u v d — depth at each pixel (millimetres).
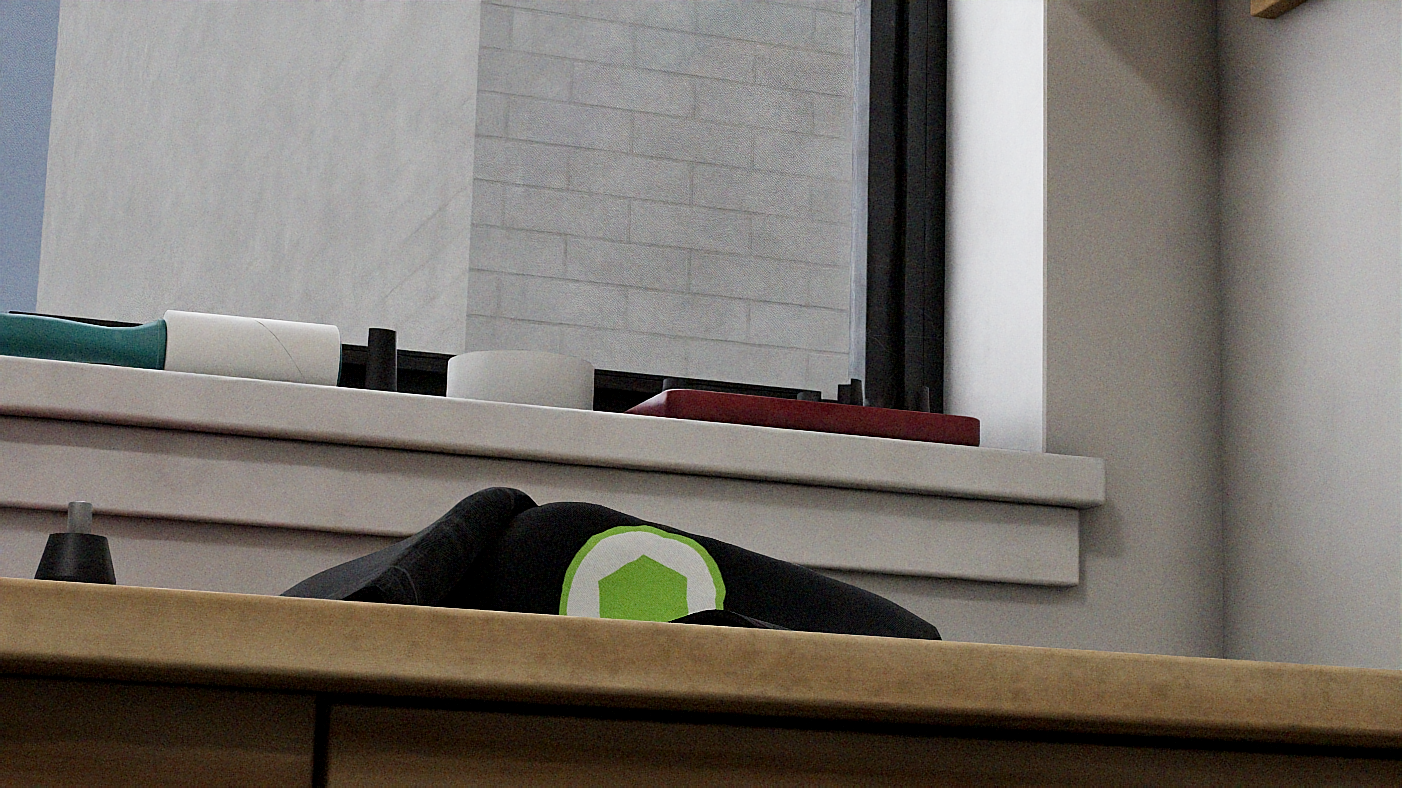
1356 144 1644
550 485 1585
